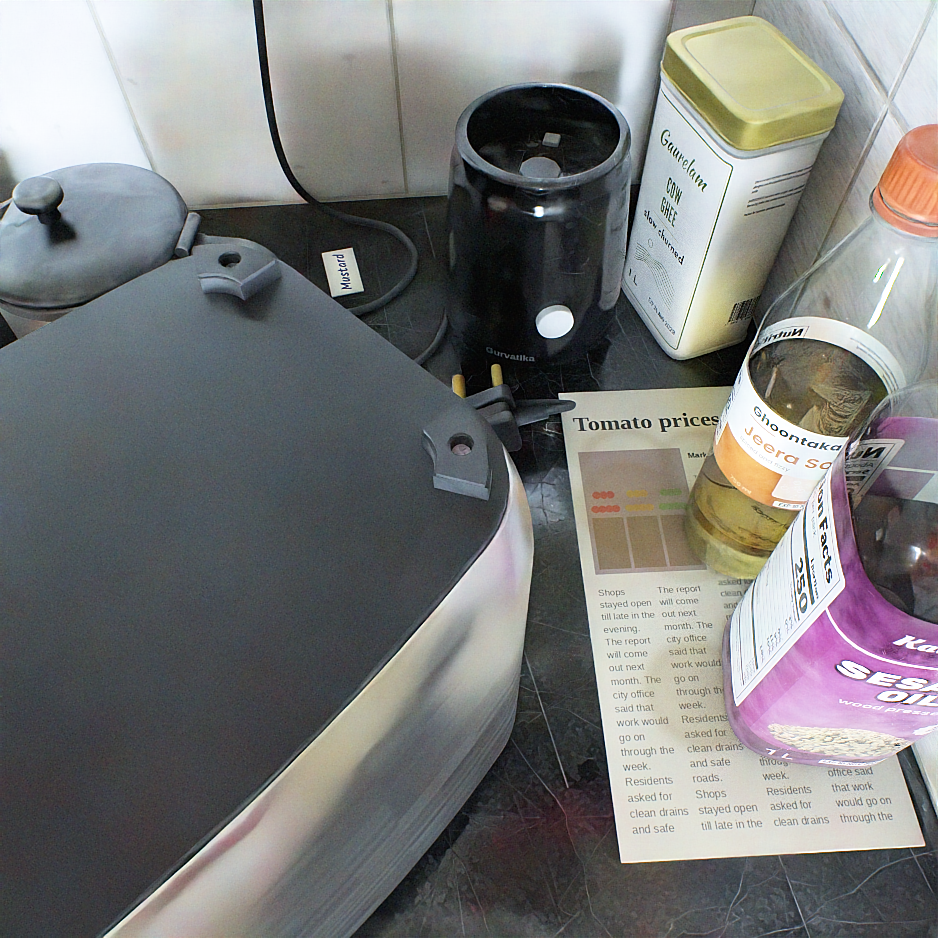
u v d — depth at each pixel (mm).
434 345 582
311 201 654
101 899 173
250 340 258
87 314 265
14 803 184
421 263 639
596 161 512
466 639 228
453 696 243
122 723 193
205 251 269
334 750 200
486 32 574
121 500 227
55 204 409
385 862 309
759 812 414
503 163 512
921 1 382
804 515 342
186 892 182
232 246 271
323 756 197
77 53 562
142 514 224
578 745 435
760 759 428
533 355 553
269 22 555
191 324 262
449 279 548
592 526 506
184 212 435
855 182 452
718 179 461
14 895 173
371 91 604
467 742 304
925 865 402
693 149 474
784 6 521
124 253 411
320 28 562
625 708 444
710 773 425
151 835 180
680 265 529
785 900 394
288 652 202
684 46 462
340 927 321
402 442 236
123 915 173
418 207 676
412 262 631
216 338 259
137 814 182
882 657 296
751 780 423
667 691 449
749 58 455
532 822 414
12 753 190
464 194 481
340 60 582
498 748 381
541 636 469
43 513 225
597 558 494
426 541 218
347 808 220
